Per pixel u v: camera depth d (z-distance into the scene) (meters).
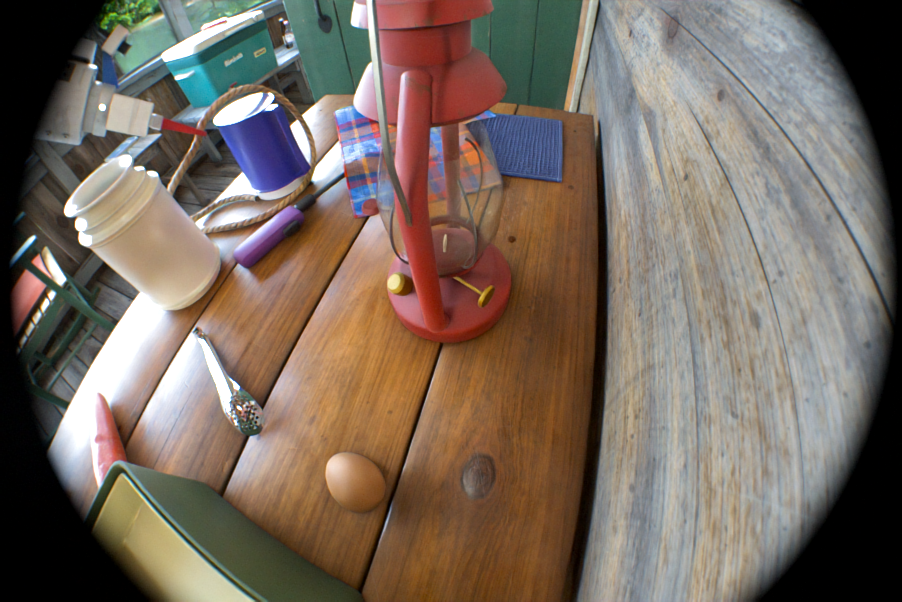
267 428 0.282
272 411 0.292
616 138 0.446
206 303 0.373
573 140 0.538
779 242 0.108
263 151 0.420
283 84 2.490
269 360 0.324
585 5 1.456
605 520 0.208
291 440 0.275
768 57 0.115
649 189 0.291
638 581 0.139
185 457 0.261
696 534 0.108
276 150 0.434
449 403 0.292
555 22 0.895
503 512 0.235
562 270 0.374
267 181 0.457
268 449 0.270
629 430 0.222
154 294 0.329
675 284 0.210
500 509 0.237
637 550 0.154
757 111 0.128
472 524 0.231
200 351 0.332
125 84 1.244
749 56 0.132
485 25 0.896
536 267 0.379
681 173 0.214
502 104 0.627
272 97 0.408
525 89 1.090
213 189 1.780
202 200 1.655
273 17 2.165
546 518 0.230
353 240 0.423
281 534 0.226
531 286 0.364
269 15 2.079
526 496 0.241
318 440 0.275
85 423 0.272
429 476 0.255
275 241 0.415
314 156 0.508
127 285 1.364
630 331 0.272
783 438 0.084
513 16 0.877
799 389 0.083
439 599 0.197
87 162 1.216
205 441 0.272
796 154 0.100
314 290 0.376
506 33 0.921
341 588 0.188
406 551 0.220
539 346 0.321
